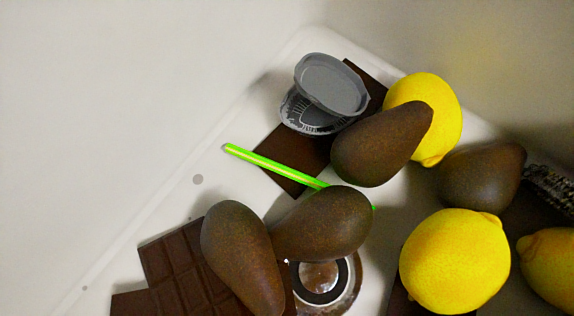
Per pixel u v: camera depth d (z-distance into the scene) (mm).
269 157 348
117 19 197
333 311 300
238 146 360
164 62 247
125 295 294
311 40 399
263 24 328
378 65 382
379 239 320
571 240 254
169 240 316
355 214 265
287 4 344
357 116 323
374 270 311
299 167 342
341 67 331
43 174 216
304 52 394
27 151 197
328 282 307
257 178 347
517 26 251
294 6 358
